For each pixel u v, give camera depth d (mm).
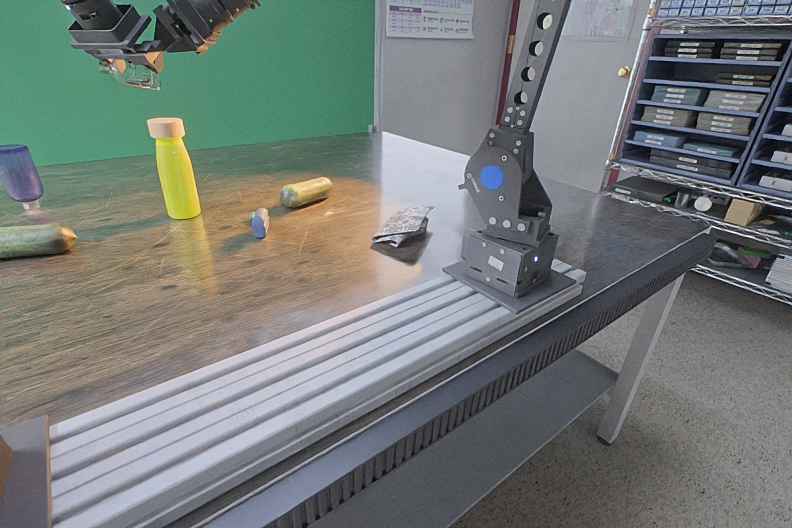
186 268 684
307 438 385
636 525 1046
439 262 732
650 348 1075
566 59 2709
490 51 2964
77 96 1167
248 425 366
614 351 1653
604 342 1702
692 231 899
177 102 1321
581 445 1254
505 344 535
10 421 405
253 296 616
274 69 1462
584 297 644
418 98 2716
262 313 579
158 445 341
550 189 1137
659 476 1170
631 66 2429
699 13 1657
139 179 1099
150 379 461
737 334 1780
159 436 349
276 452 367
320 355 445
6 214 861
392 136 1722
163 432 361
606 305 631
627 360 1122
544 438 992
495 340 537
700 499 1113
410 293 562
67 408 422
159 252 732
